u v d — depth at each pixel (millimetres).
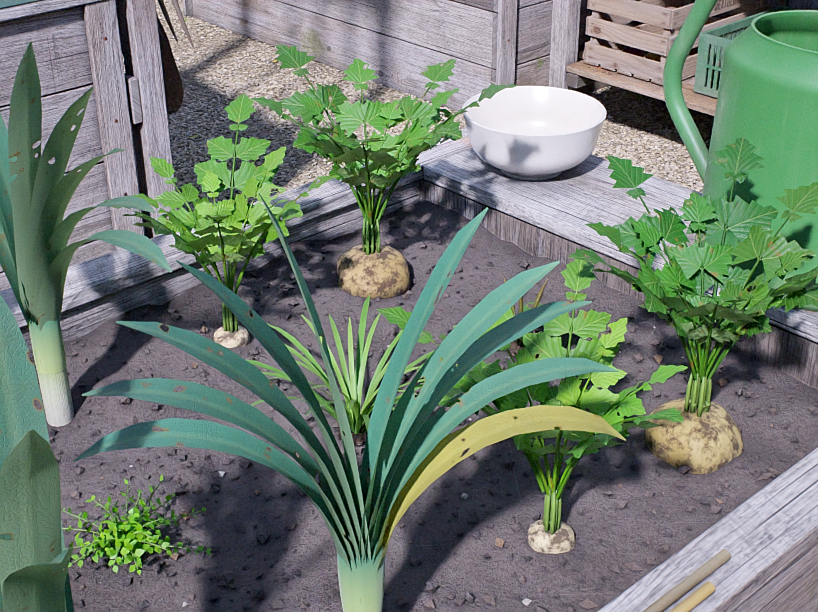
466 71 3844
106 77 2578
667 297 1090
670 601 916
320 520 1103
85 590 1029
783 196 1154
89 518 1112
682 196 1580
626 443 1219
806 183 1256
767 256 1137
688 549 977
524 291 793
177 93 2902
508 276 1518
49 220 1122
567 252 1527
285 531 1098
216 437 830
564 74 3657
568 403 1038
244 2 4605
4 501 608
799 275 1117
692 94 3411
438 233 1627
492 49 3728
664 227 1165
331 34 4283
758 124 1273
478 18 3729
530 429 848
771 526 1001
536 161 1569
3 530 628
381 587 906
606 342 1032
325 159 3590
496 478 1171
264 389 821
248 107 1402
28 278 1170
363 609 906
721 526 1002
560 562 1048
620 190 1598
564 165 1585
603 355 1055
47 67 2497
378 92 4115
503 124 1709
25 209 1134
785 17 1353
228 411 818
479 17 3724
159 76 2661
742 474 1155
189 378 1323
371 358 1344
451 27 3829
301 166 3540
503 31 3665
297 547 1079
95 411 1261
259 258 1546
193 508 1067
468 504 1130
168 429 823
